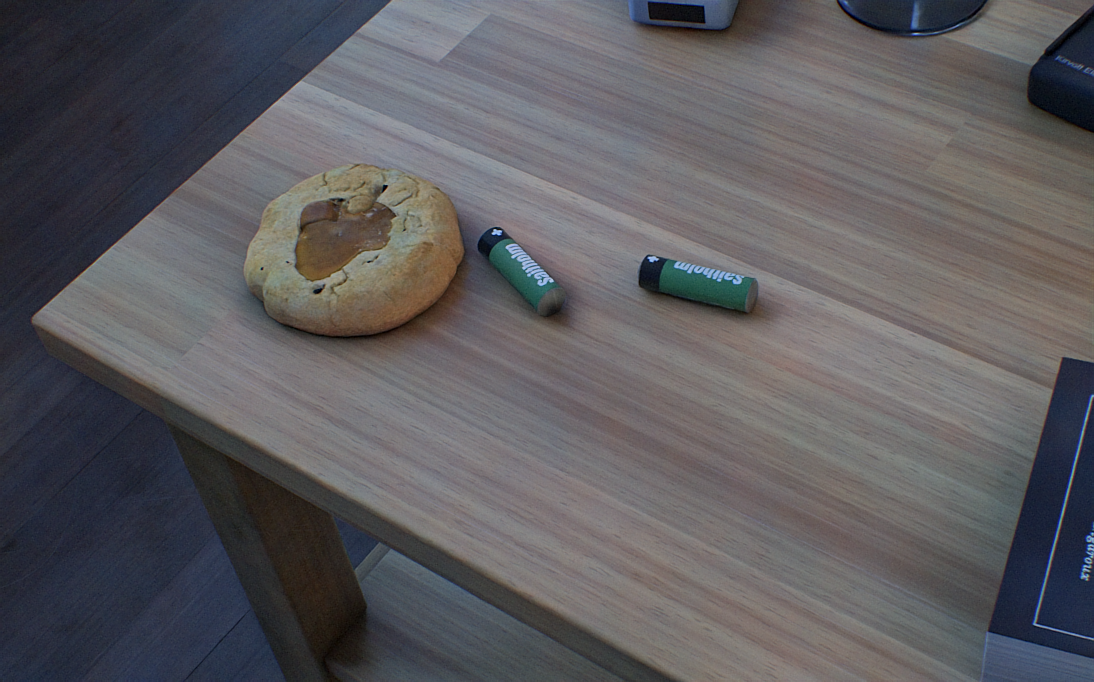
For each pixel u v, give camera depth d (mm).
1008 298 690
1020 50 790
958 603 598
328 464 674
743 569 618
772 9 832
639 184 760
